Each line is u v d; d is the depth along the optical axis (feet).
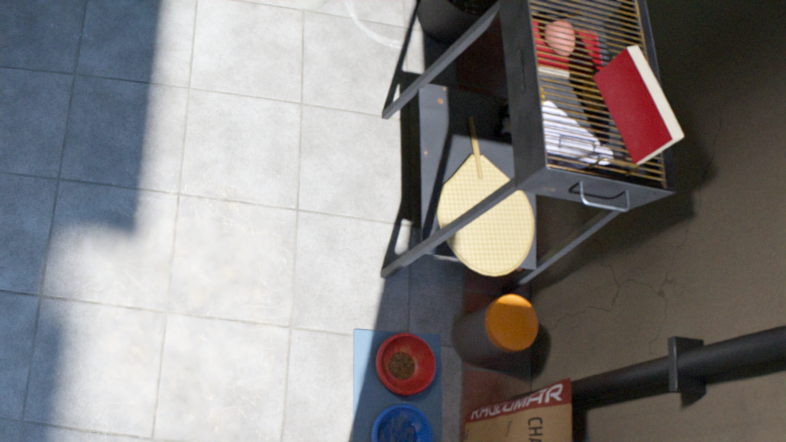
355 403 5.708
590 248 5.113
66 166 6.254
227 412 5.717
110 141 6.310
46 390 5.772
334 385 5.761
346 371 5.789
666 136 3.511
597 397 4.575
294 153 6.276
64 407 5.737
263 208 6.147
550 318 5.583
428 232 5.407
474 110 5.678
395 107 6.113
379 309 5.917
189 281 5.989
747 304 3.463
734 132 3.663
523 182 4.066
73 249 6.064
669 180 3.788
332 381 5.770
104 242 6.078
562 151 3.834
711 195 3.826
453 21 6.144
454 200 5.450
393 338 5.691
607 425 4.613
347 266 6.013
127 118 6.365
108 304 5.951
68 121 6.367
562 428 4.510
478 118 5.659
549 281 5.665
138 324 5.901
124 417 5.714
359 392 5.731
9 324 5.907
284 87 6.441
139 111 6.381
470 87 6.455
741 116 3.614
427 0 6.288
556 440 4.532
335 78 6.467
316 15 6.643
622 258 4.692
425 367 5.698
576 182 3.871
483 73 6.495
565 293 5.401
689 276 3.965
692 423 3.769
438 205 5.435
